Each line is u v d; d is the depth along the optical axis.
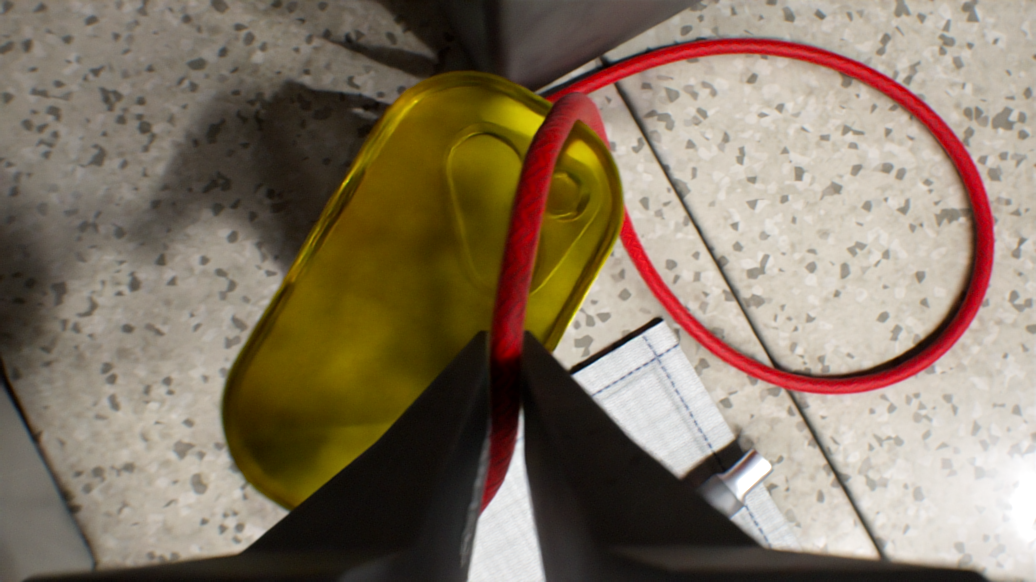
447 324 0.159
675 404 0.236
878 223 0.242
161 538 0.238
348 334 0.159
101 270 0.242
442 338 0.159
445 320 0.159
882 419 0.239
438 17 0.245
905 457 0.238
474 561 0.234
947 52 0.244
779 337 0.240
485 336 0.122
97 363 0.241
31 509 0.220
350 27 0.245
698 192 0.242
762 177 0.243
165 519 0.238
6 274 0.242
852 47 0.244
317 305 0.159
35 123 0.244
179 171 0.243
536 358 0.113
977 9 0.245
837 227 0.242
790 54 0.240
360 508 0.077
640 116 0.245
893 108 0.243
